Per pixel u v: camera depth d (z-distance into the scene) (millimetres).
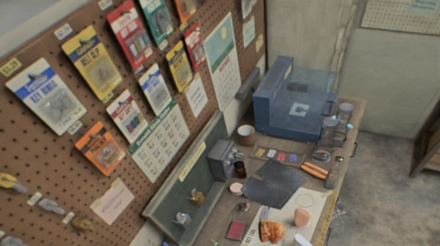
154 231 1045
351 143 1372
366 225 2114
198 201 1074
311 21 1296
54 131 541
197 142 1010
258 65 1501
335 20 1261
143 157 812
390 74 2072
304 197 1210
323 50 1403
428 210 2164
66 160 585
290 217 1158
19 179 508
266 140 1405
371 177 2358
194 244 1108
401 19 1720
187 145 1031
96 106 611
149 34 688
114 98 650
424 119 2334
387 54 1948
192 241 1096
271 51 1496
